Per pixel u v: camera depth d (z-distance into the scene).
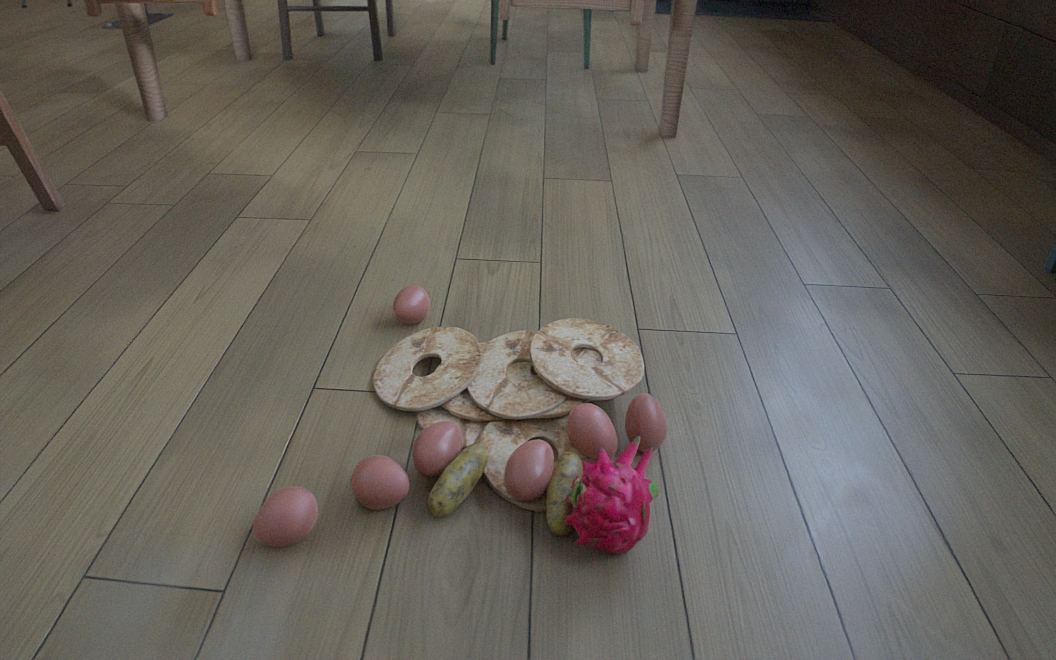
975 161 1.749
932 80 2.349
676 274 1.240
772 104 2.109
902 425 0.914
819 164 1.700
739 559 0.738
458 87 2.197
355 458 0.856
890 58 2.654
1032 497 0.806
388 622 0.673
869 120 2.005
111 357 1.016
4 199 1.479
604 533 0.697
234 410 0.925
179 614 0.673
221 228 1.368
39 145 1.757
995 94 1.998
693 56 2.594
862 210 1.480
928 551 0.744
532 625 0.673
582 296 1.174
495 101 2.078
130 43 1.790
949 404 0.950
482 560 0.735
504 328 1.093
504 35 2.741
